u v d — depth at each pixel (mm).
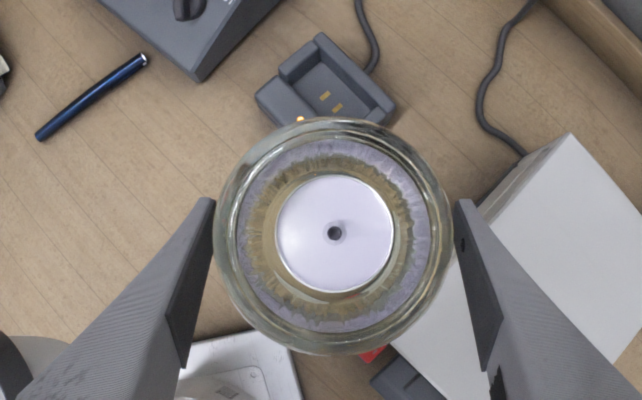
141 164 473
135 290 104
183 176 471
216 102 477
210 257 135
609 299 328
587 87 474
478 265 115
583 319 327
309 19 484
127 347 89
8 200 472
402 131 472
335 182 171
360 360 452
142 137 475
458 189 466
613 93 473
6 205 471
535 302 100
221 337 444
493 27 481
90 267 464
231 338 440
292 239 169
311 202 170
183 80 480
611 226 333
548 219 334
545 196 336
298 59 427
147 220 467
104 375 83
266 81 479
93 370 83
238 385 431
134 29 459
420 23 482
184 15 406
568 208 335
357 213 170
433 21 483
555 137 469
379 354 453
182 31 436
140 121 477
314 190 171
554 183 337
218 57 464
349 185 171
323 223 169
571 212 335
